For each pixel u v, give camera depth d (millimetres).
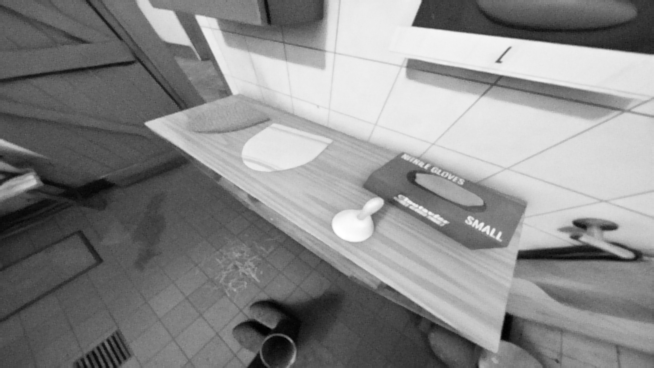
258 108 593
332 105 464
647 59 141
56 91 904
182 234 1227
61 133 1023
